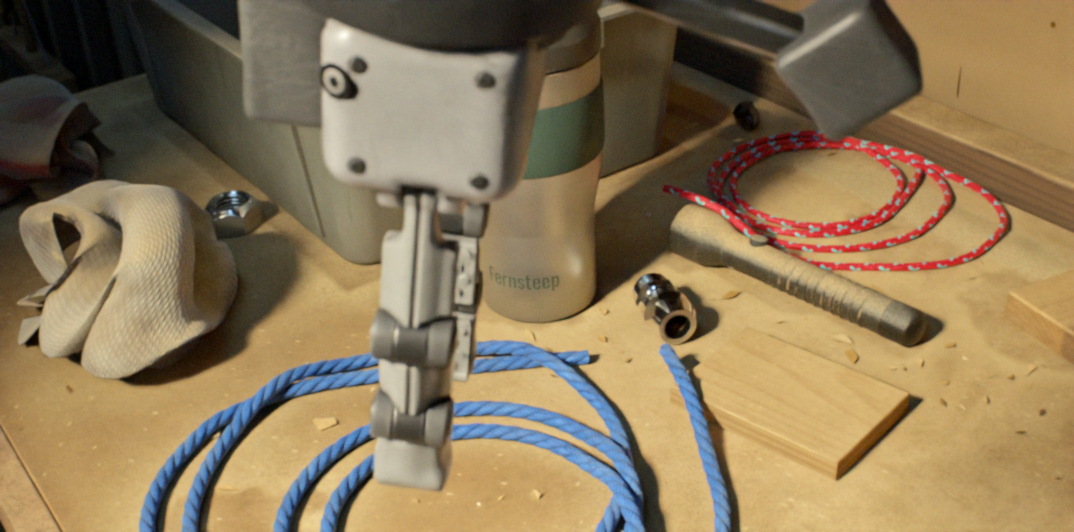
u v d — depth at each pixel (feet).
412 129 0.886
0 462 2.195
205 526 2.032
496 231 2.387
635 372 2.328
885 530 1.945
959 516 1.962
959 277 2.542
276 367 2.400
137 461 2.181
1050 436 2.111
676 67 3.525
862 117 0.901
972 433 2.129
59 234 2.658
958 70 2.941
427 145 0.892
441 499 2.061
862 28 0.867
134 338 2.280
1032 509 1.965
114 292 2.277
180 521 2.045
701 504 2.019
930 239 2.673
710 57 3.451
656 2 0.899
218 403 2.312
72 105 3.055
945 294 2.493
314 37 0.912
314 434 2.221
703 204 2.604
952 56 2.941
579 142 2.284
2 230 2.922
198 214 2.575
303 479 2.080
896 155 2.976
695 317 2.373
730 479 2.066
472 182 0.904
